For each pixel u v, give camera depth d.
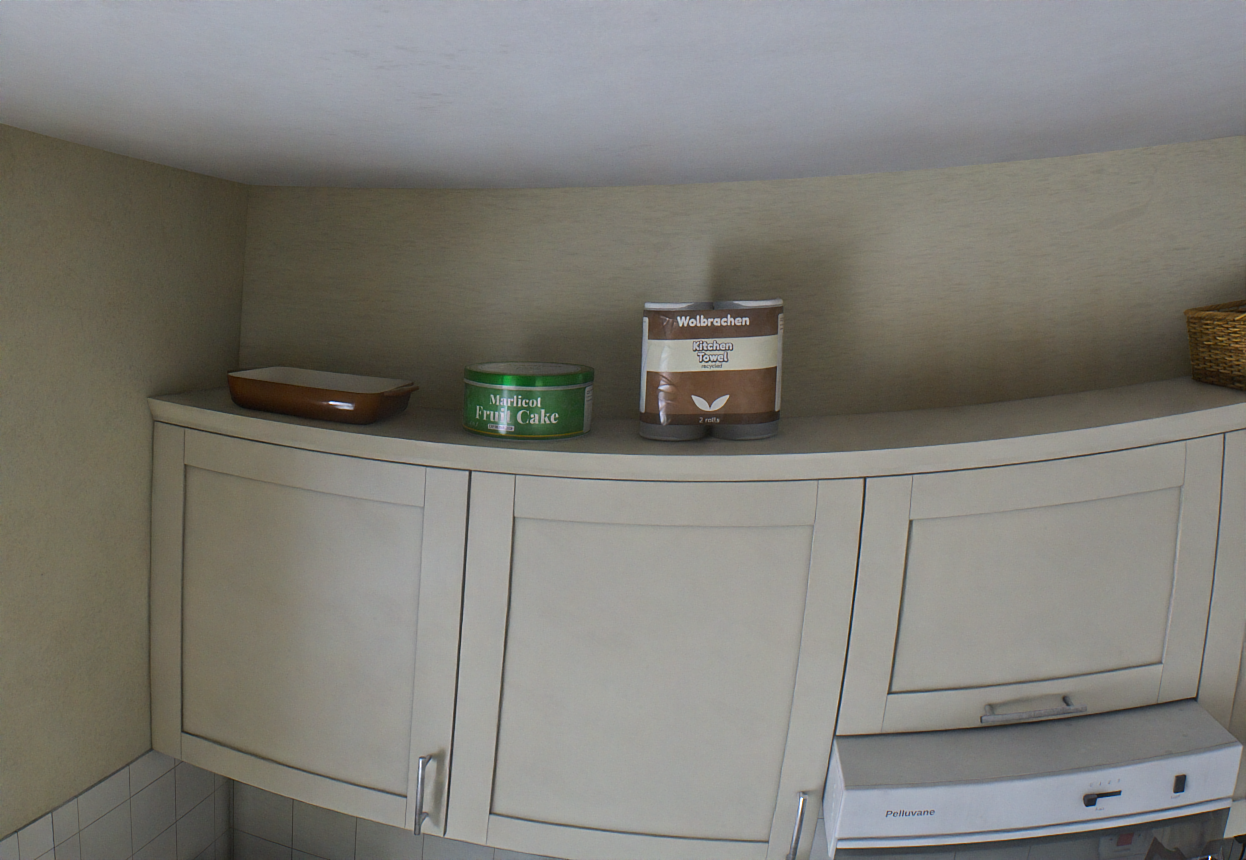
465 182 1.537
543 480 1.156
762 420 1.143
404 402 1.448
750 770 0.884
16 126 1.193
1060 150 1.159
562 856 0.913
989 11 0.479
